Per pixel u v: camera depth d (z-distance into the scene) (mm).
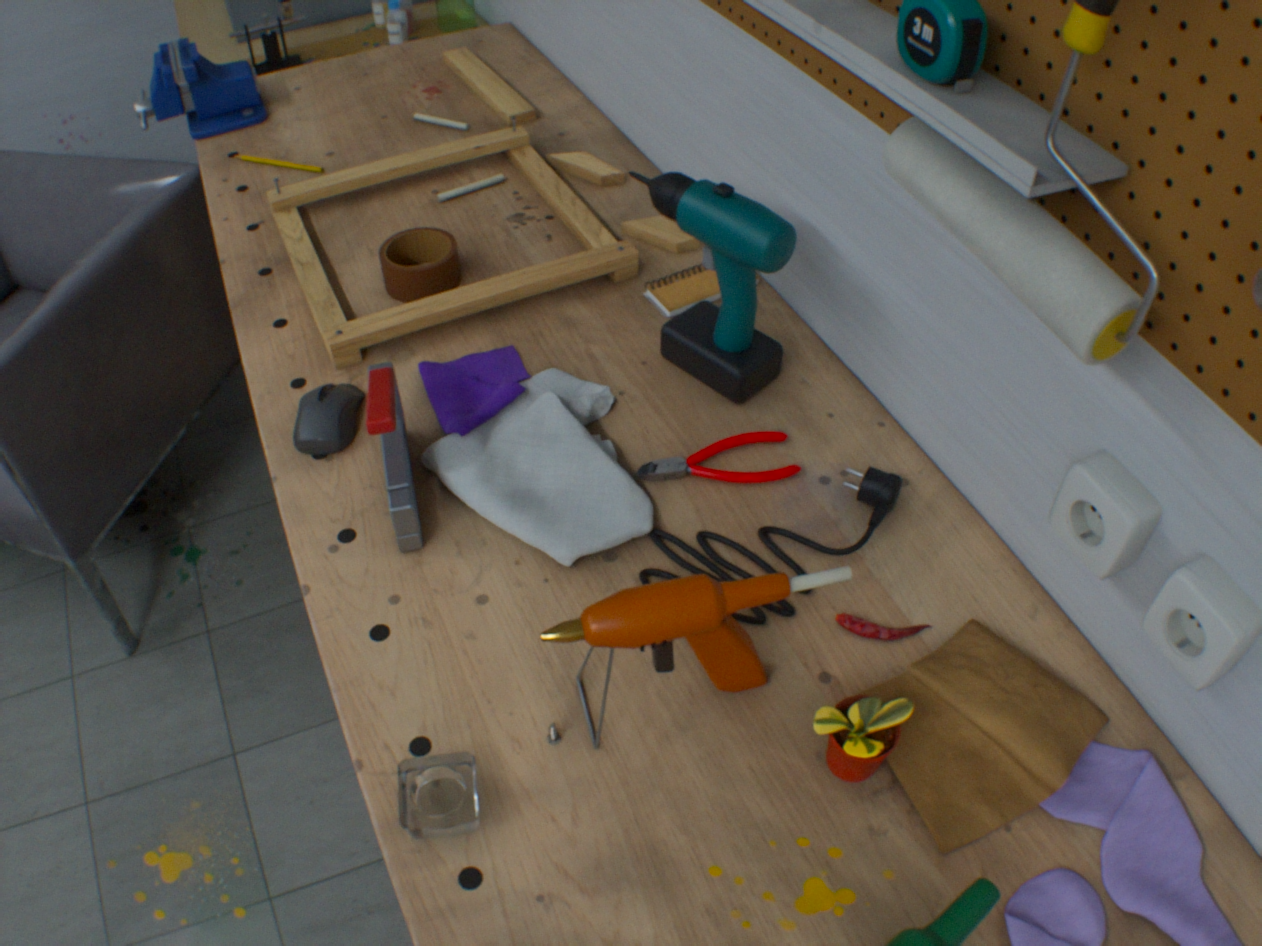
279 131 1488
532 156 1372
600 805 730
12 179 1834
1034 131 633
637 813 726
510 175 1370
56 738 1718
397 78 1613
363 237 1264
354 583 876
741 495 949
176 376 1823
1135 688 786
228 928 1487
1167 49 540
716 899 678
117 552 2040
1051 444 807
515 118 1371
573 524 902
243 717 1769
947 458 961
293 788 1672
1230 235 547
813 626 844
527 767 752
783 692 798
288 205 1283
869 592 868
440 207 1312
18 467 1458
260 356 1097
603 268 1162
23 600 1943
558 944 655
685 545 899
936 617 848
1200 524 670
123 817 1615
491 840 710
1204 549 672
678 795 736
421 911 670
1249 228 531
